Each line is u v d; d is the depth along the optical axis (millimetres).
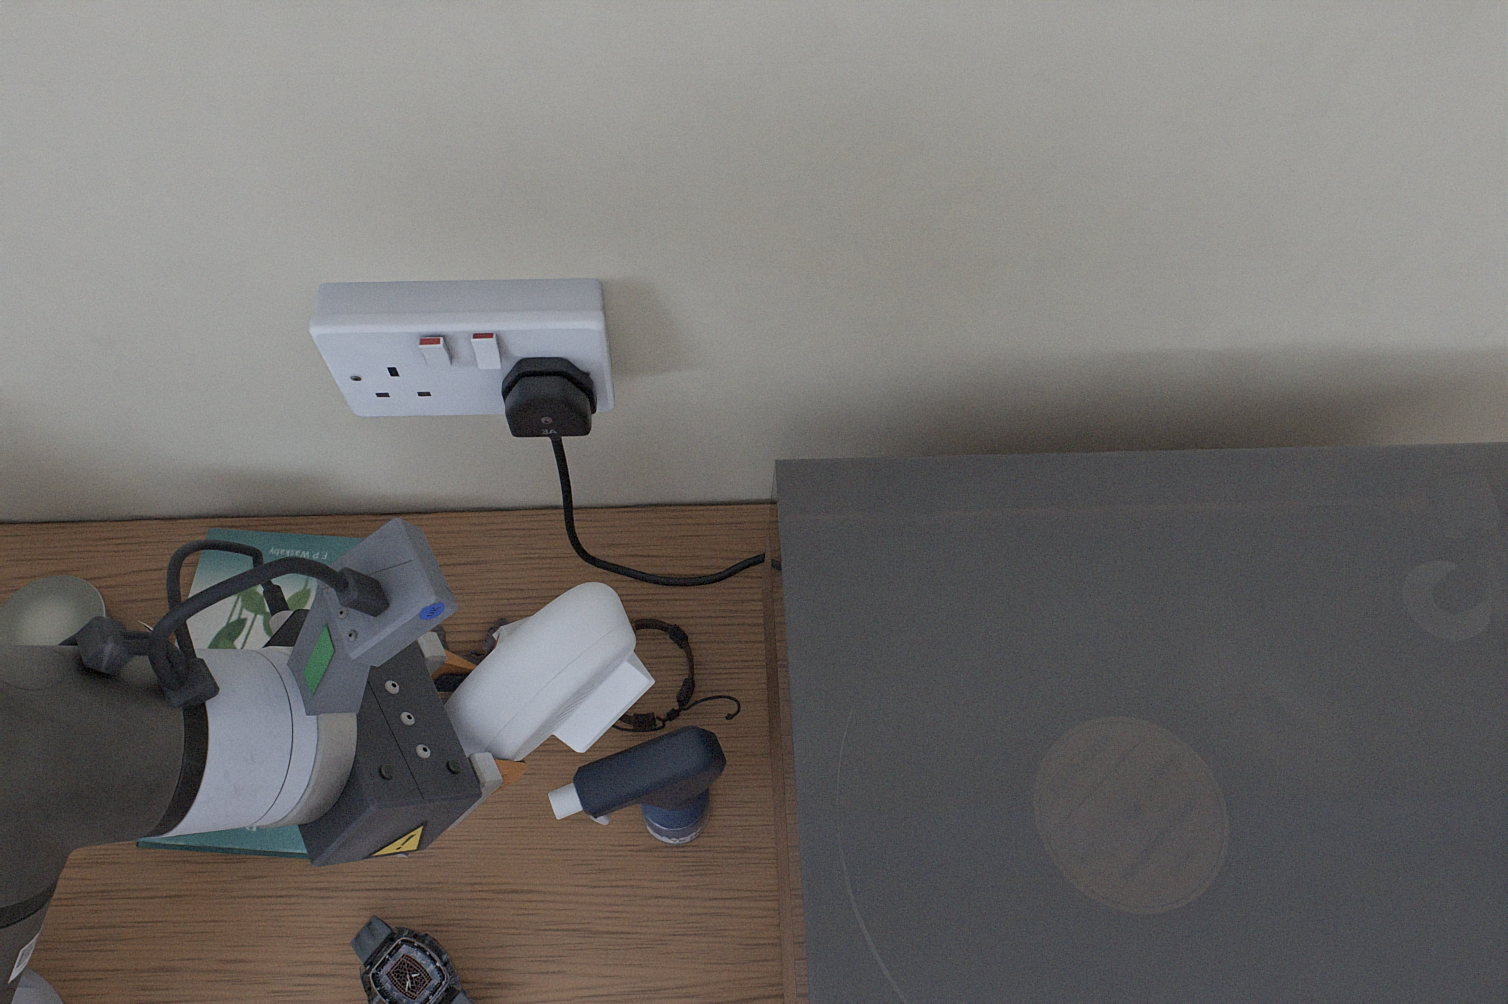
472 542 790
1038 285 603
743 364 659
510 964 672
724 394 687
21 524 789
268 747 384
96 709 341
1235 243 578
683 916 686
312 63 452
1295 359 679
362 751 417
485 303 573
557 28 442
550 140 495
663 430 723
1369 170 534
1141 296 616
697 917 686
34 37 436
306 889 687
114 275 564
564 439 728
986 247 573
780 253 570
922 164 518
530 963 672
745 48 455
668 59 458
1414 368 694
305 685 397
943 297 609
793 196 533
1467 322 651
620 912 686
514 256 564
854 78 471
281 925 678
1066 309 624
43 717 328
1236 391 709
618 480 781
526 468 760
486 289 577
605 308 605
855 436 740
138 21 431
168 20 431
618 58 456
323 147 493
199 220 531
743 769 726
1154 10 446
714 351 646
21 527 786
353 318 565
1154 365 678
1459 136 516
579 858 699
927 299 610
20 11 425
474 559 784
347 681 390
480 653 748
